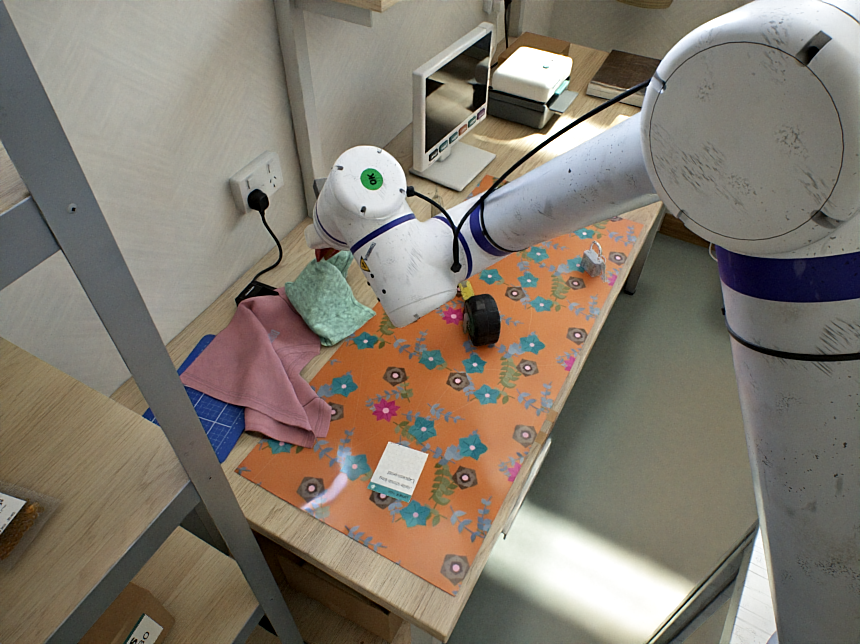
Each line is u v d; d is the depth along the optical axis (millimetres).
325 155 1412
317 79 1285
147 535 585
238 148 1153
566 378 1129
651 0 2122
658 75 321
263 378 1096
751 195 311
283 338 1181
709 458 2044
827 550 401
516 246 798
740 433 2110
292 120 1262
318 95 1307
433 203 821
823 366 345
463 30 1798
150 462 626
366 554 910
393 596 870
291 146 1290
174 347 1166
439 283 816
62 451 633
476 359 1154
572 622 1700
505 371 1136
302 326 1202
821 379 349
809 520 400
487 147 1632
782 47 268
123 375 1108
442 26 1677
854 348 333
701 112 311
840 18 267
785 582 448
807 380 354
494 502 965
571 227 703
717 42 289
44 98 345
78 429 651
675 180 342
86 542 571
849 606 412
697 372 2282
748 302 362
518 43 1911
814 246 317
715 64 294
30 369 702
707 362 2314
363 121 1502
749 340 376
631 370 2285
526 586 1763
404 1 1466
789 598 452
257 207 1192
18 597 538
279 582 1589
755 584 877
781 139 286
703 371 2286
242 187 1163
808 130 275
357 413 1071
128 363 477
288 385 1087
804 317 338
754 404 397
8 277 368
